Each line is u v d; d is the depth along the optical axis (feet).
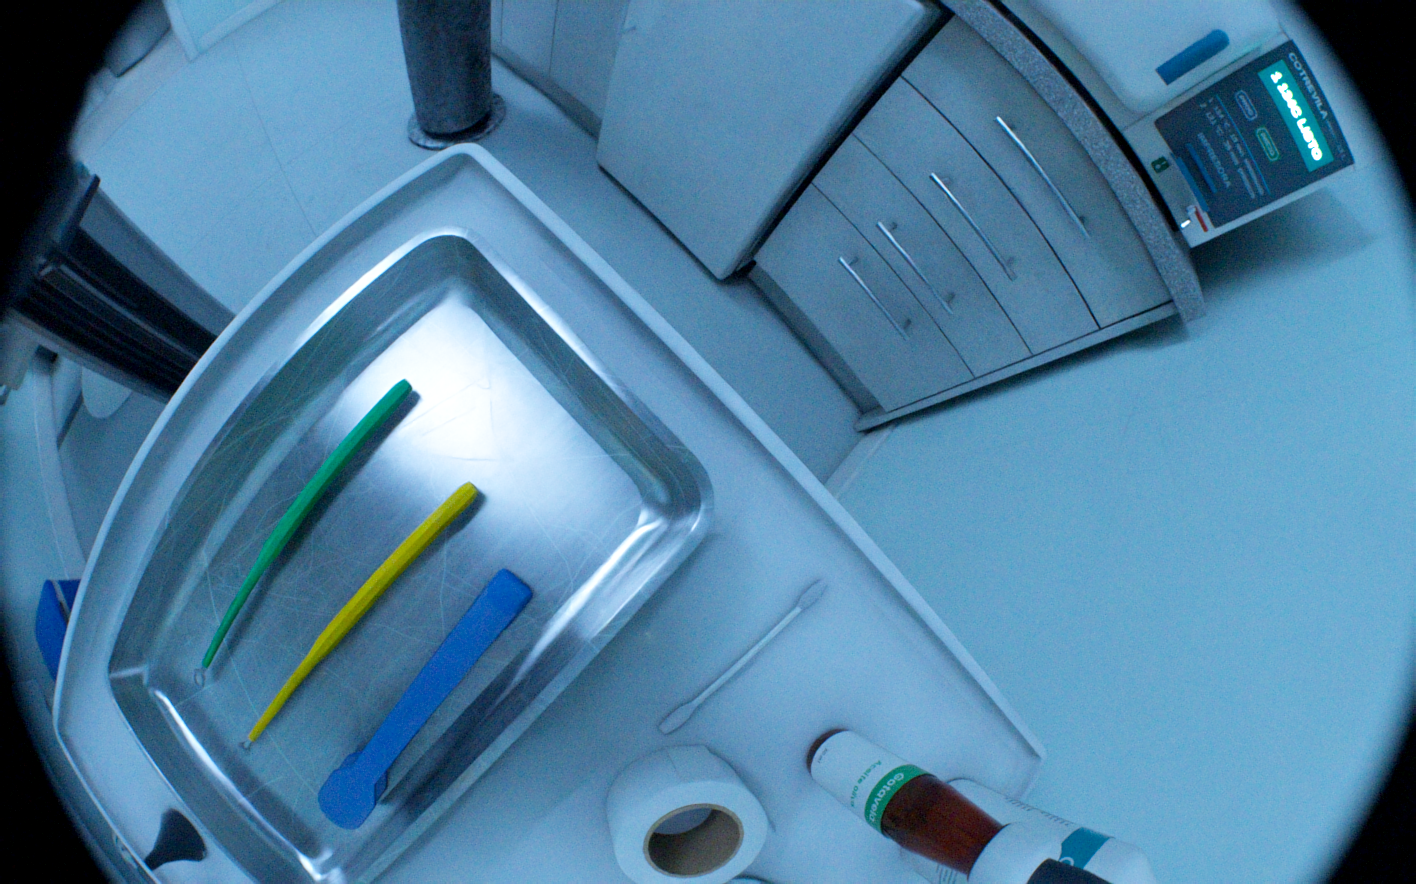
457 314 0.428
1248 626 0.472
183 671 0.226
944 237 2.022
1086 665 0.852
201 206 1.921
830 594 0.526
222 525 0.288
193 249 1.915
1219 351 1.004
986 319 2.184
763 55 1.707
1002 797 0.458
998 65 1.125
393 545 0.373
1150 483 1.055
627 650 0.440
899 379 3.055
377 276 0.331
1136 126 0.890
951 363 2.601
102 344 0.654
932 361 2.712
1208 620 0.593
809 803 0.473
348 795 0.253
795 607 0.508
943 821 0.276
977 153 1.540
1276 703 0.295
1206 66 0.408
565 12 2.174
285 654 0.302
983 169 1.577
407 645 0.360
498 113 3.146
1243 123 0.461
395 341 0.399
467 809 0.344
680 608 0.465
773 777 0.465
